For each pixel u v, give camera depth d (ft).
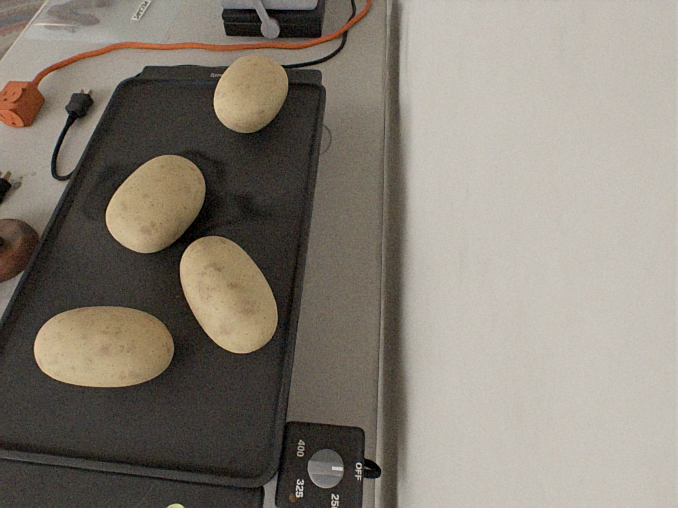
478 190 0.578
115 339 0.905
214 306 0.942
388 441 1.422
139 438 1.002
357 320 1.323
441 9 0.945
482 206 0.555
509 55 0.483
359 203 1.549
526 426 0.375
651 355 0.227
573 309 0.311
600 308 0.277
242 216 1.316
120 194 1.135
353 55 1.986
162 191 1.140
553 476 0.321
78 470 0.986
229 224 1.305
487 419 0.478
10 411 1.044
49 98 1.918
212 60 2.008
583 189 0.308
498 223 0.489
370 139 1.708
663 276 0.222
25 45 2.137
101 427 1.018
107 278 1.226
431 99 1.012
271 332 0.999
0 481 0.979
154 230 1.128
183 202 1.170
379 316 1.338
